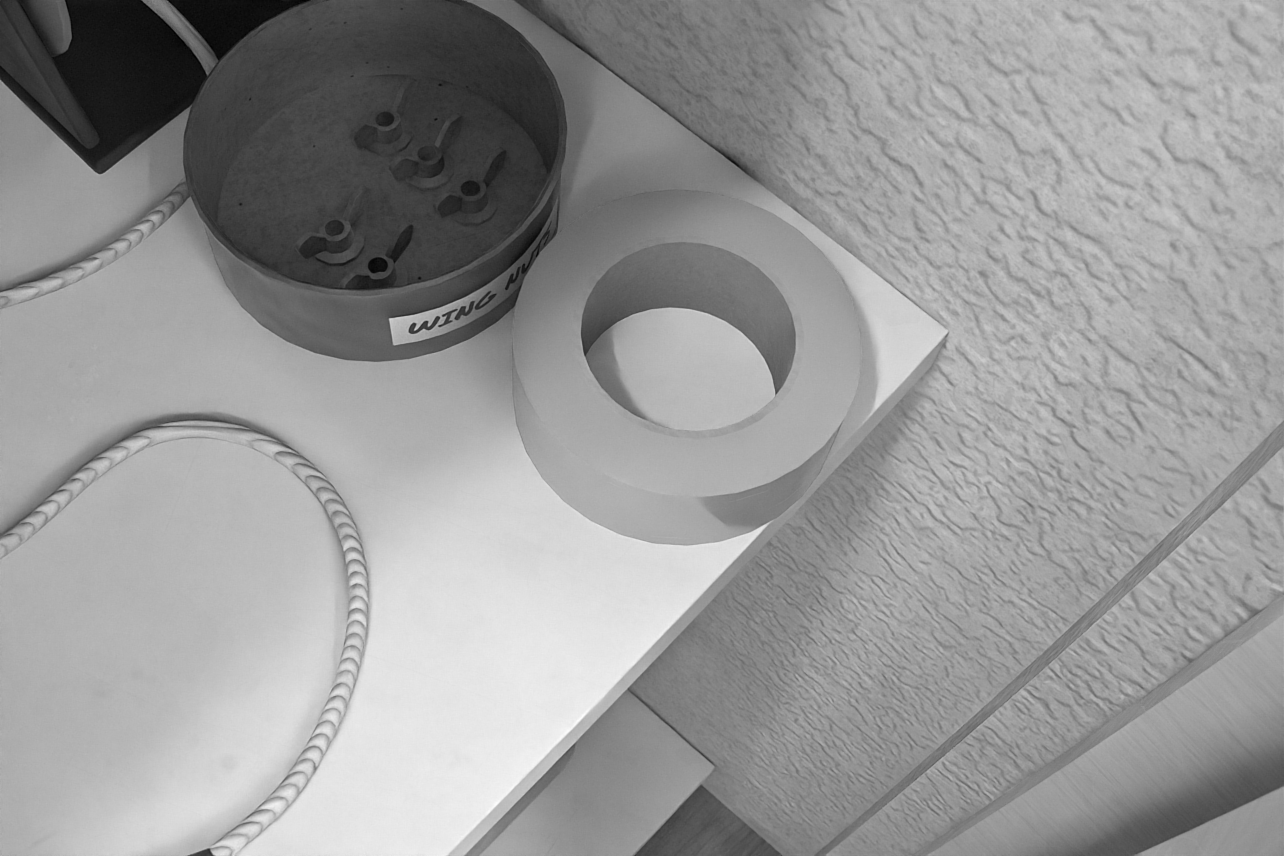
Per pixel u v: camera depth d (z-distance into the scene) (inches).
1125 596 21.68
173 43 24.13
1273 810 10.66
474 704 19.96
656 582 20.92
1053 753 27.28
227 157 23.01
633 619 20.66
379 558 20.77
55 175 23.19
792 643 37.79
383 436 21.59
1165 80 16.38
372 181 23.33
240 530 20.79
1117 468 22.43
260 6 24.59
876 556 30.76
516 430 21.79
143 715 19.50
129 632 20.00
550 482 21.24
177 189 22.89
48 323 22.00
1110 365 20.84
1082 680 24.48
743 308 22.20
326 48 23.28
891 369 22.69
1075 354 21.27
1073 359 21.39
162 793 19.06
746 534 21.33
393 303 20.51
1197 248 17.90
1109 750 21.14
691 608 21.00
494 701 20.00
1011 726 27.81
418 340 21.56
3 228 22.69
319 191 23.18
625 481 19.53
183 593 20.31
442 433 21.68
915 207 21.64
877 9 19.17
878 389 22.52
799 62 21.19
